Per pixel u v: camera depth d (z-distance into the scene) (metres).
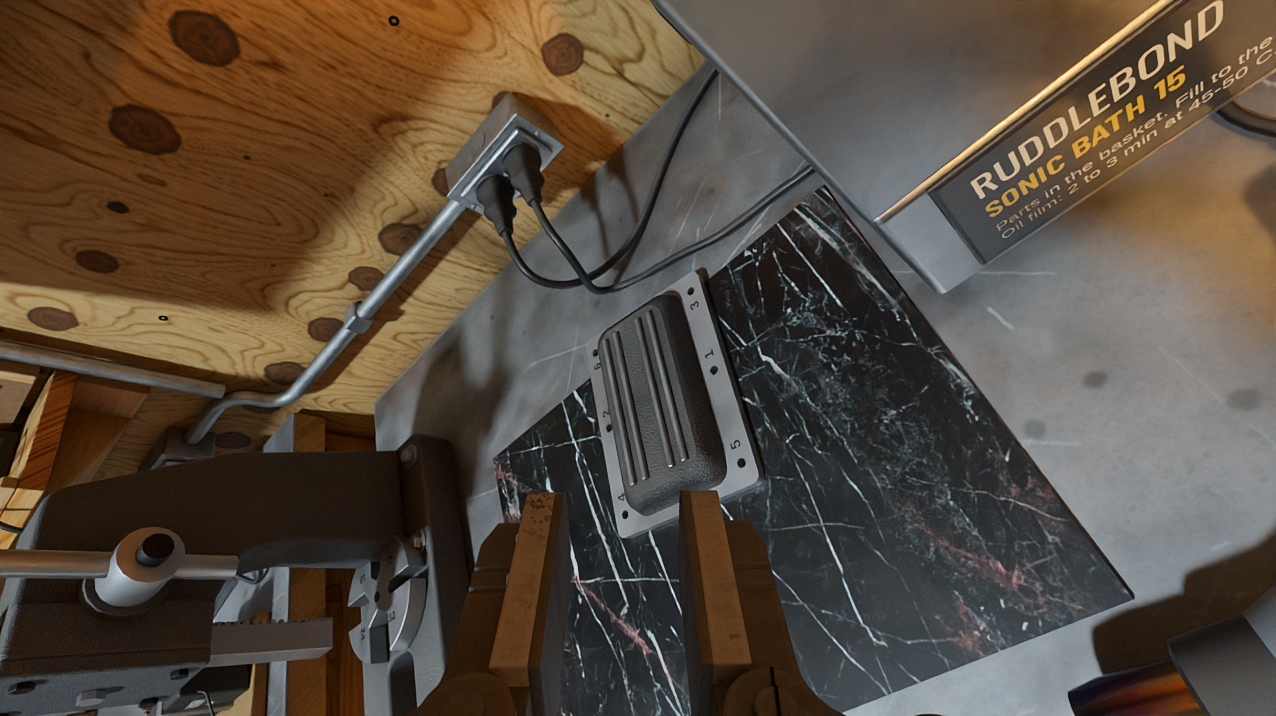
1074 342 0.322
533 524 0.105
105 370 0.634
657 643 0.432
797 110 0.219
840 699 0.345
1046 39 0.227
